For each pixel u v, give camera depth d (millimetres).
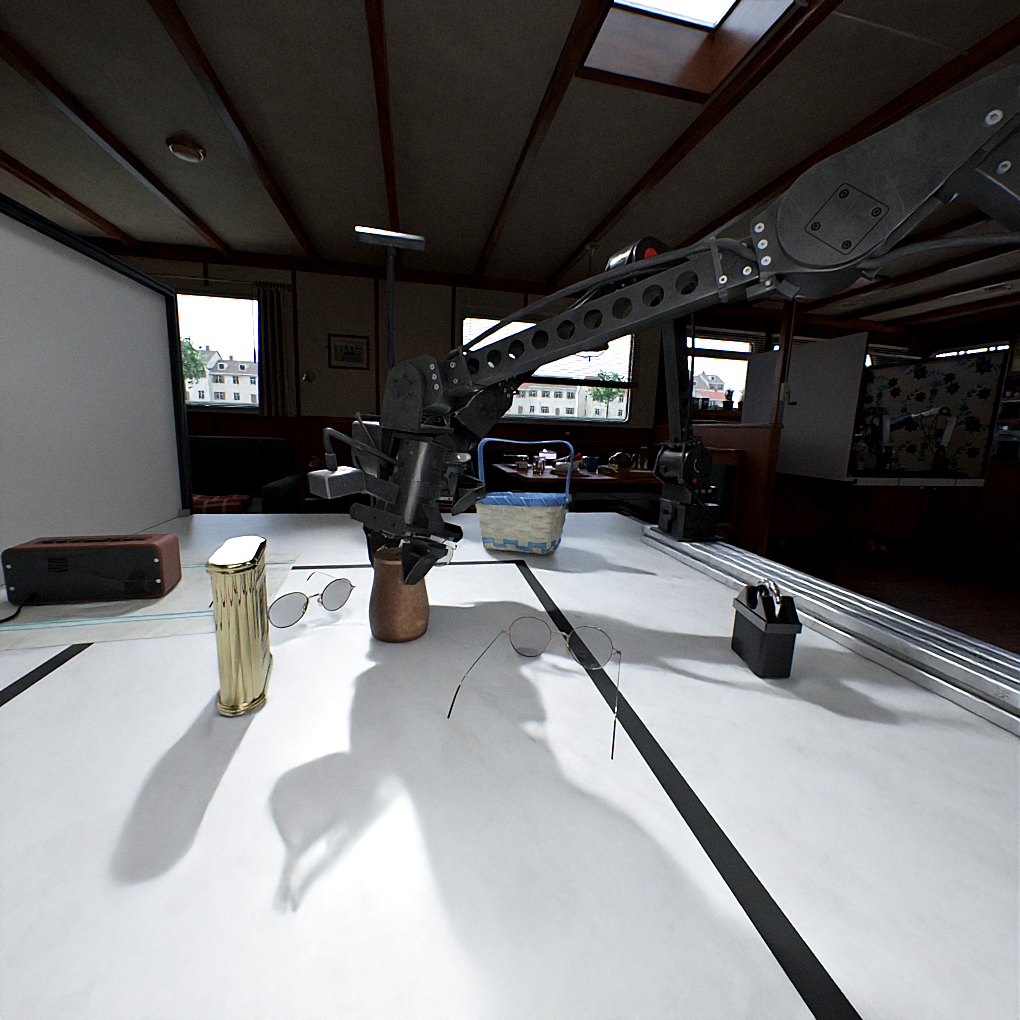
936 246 278
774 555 3845
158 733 356
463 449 703
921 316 4241
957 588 3116
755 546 2965
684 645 540
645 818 294
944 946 221
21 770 312
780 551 3989
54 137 1975
